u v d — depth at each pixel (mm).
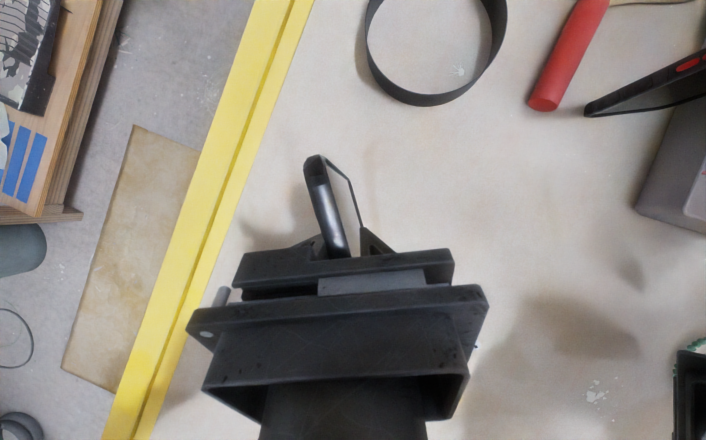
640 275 269
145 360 326
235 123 292
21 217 959
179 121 1091
